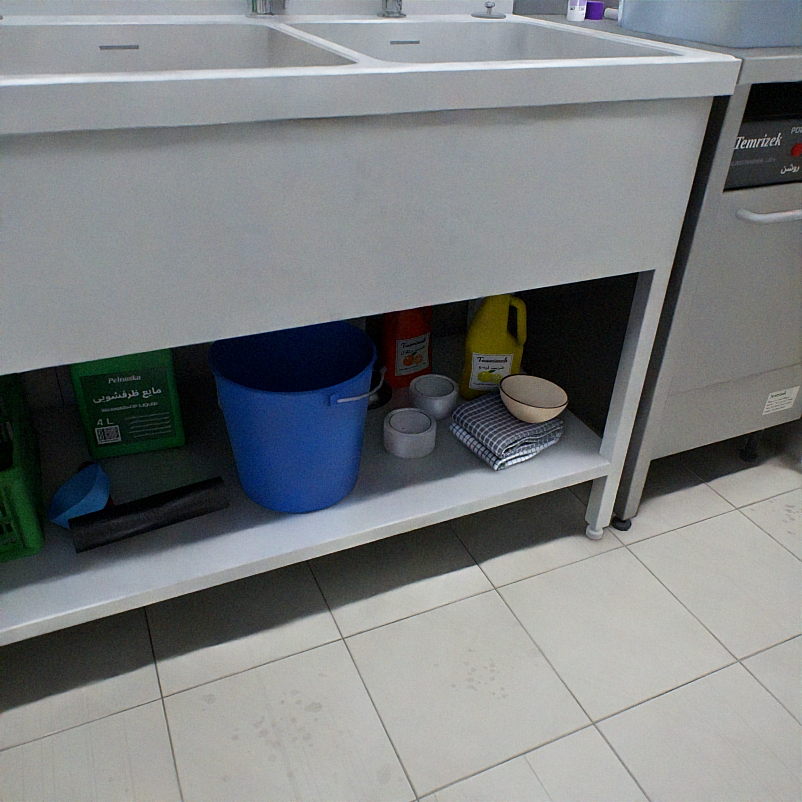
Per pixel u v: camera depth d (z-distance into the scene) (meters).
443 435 1.442
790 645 1.286
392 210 0.915
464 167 0.926
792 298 1.408
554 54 1.313
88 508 1.149
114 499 1.249
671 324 1.265
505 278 1.041
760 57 1.027
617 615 1.330
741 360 1.441
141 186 0.780
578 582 1.395
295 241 0.883
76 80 0.703
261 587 1.358
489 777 1.065
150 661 1.214
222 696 1.162
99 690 1.164
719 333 1.371
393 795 1.038
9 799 1.015
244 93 0.769
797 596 1.384
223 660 1.219
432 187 0.922
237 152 0.803
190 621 1.286
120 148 0.753
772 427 1.754
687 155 1.065
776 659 1.259
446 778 1.061
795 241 1.328
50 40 1.109
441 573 1.403
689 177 1.108
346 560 1.423
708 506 1.598
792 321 1.445
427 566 1.417
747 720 1.157
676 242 1.166
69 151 0.735
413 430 1.447
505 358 1.488
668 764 1.091
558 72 0.906
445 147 0.901
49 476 1.295
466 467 1.358
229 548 1.159
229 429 1.191
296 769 1.065
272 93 0.781
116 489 1.271
